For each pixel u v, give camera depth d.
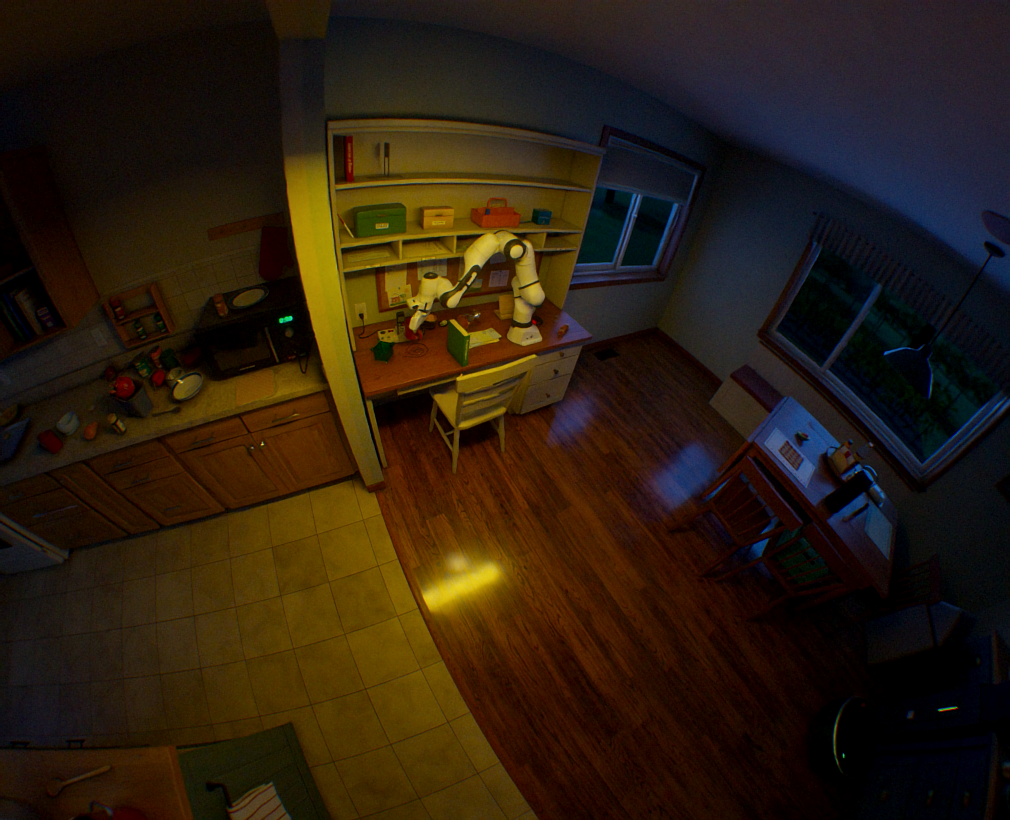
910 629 0.753
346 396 1.314
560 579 1.624
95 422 0.805
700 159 2.227
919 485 1.262
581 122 1.605
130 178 0.680
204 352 1.059
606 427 2.550
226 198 1.024
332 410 1.464
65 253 0.572
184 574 1.163
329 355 1.143
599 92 1.489
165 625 0.910
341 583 1.428
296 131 0.610
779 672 1.084
